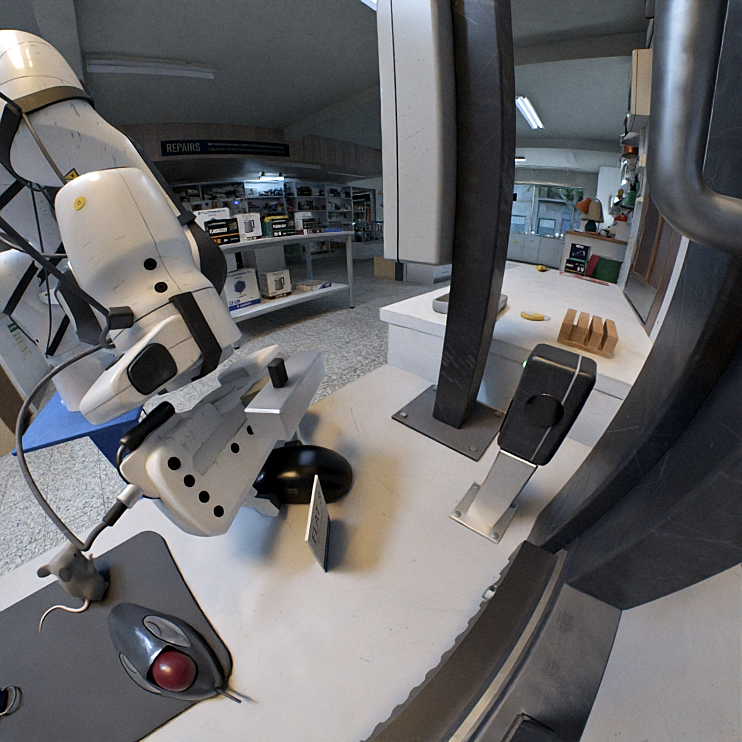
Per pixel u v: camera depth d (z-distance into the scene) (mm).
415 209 196
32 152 98
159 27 707
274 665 107
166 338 134
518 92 1908
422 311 439
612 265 1017
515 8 705
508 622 87
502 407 372
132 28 625
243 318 1757
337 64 1681
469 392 275
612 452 104
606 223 2582
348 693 93
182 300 141
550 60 1058
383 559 183
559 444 129
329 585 164
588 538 94
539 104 2063
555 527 128
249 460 188
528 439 141
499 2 70
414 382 408
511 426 146
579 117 2071
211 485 149
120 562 151
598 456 124
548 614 76
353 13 940
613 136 2234
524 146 3439
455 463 268
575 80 1344
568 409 117
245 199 4687
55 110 89
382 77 142
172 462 129
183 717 64
